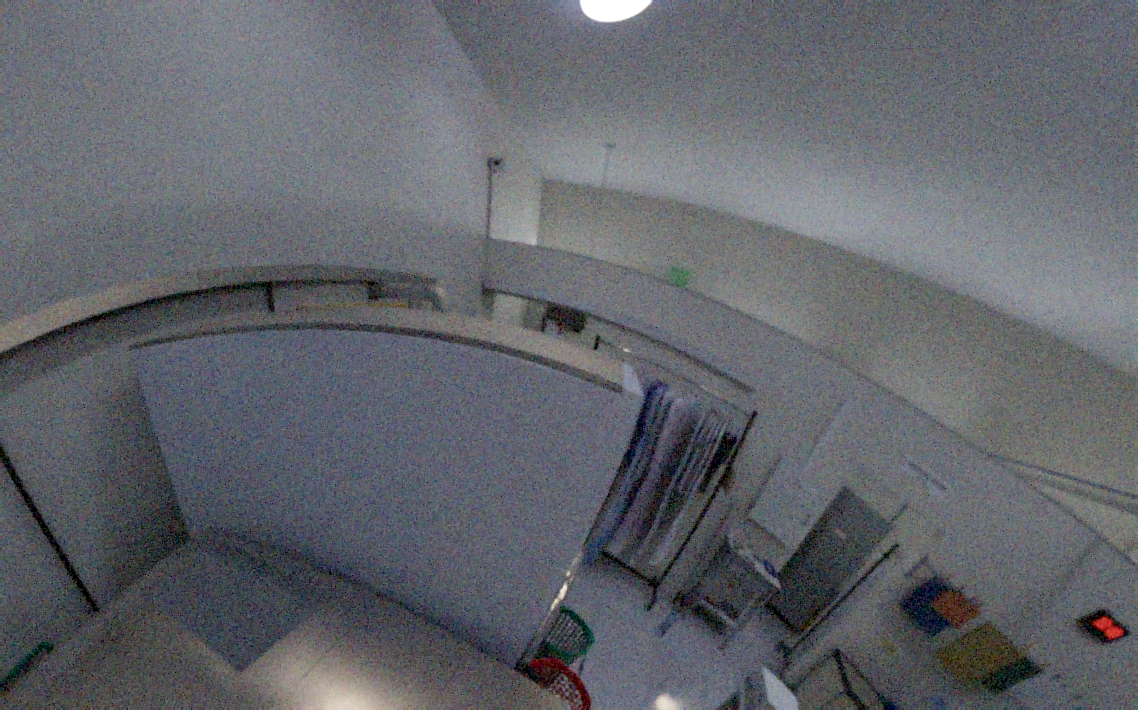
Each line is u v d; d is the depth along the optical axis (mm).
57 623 1176
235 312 901
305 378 510
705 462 1311
